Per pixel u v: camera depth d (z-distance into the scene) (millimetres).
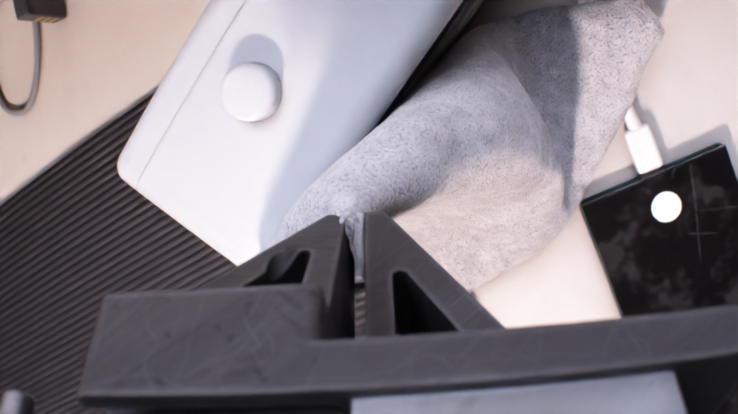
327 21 180
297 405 76
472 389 74
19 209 328
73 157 316
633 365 72
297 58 183
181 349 79
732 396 284
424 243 287
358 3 178
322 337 81
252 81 179
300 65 183
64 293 334
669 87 269
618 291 283
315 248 113
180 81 189
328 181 137
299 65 183
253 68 179
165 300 84
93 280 329
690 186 268
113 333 81
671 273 277
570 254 291
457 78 205
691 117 270
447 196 169
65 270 331
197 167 193
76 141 318
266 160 190
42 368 348
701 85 267
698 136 271
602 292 292
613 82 258
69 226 325
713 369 74
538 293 297
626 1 250
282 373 75
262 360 77
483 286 301
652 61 268
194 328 81
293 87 185
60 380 347
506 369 73
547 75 271
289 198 191
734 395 284
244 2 183
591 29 255
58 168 319
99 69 308
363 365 75
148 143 194
